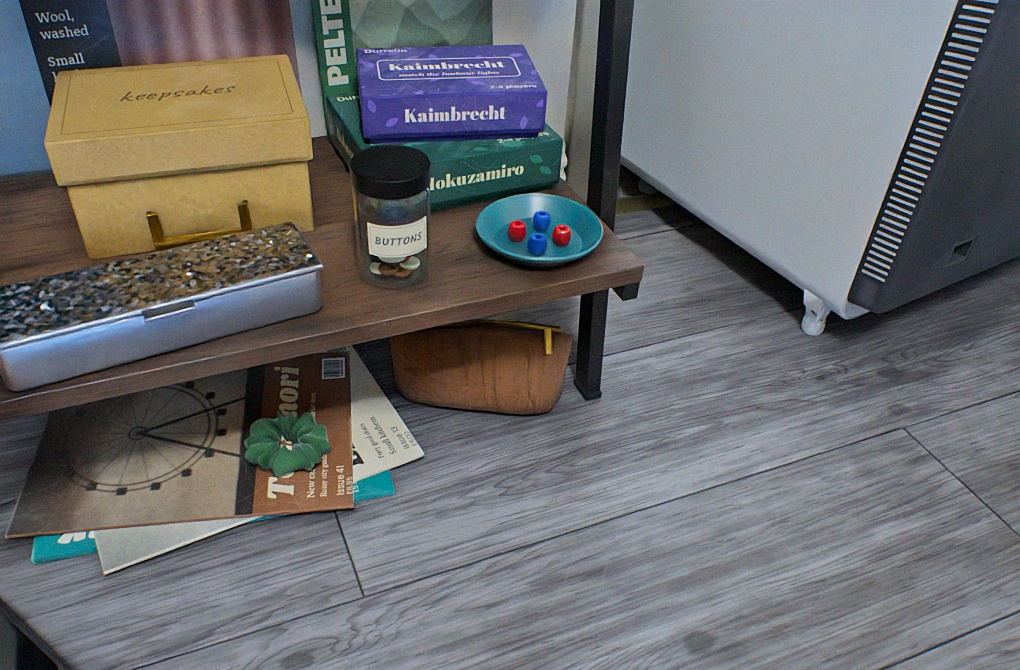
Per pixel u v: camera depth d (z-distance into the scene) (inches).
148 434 30.01
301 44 30.85
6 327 20.39
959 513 29.31
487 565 26.97
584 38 34.30
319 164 30.59
